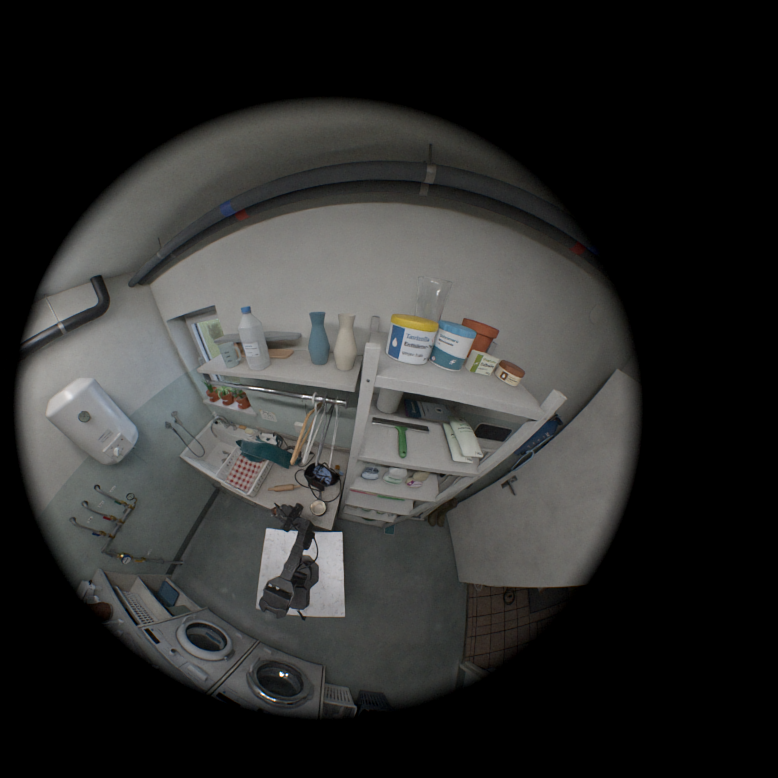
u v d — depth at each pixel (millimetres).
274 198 270
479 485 1113
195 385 1281
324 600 508
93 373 439
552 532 329
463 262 322
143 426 831
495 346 429
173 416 1007
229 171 155
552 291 215
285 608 279
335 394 886
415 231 312
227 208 256
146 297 639
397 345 347
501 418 636
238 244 446
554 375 374
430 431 592
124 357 622
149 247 348
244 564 1129
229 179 185
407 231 320
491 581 561
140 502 757
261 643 548
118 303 474
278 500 943
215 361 723
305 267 488
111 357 534
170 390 1040
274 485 1023
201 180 149
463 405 680
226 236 421
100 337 434
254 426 1417
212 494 1610
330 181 200
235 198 233
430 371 331
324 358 594
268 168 181
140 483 783
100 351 456
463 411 701
